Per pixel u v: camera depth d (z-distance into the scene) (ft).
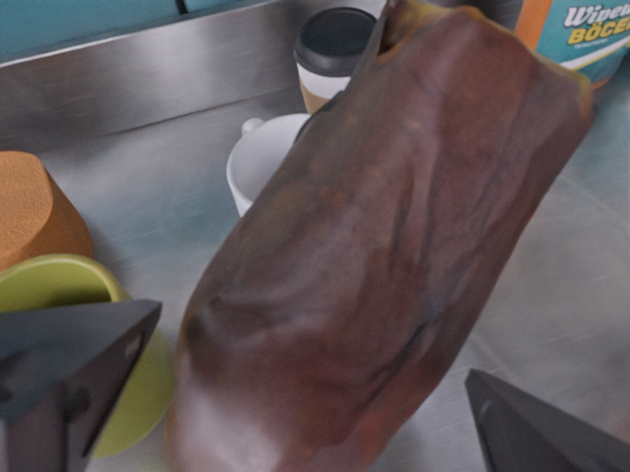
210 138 1.405
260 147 0.992
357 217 0.331
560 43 1.212
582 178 1.223
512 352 0.978
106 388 0.283
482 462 0.867
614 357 0.958
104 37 1.219
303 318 0.316
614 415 0.897
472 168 0.330
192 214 1.246
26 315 0.285
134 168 1.357
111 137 1.438
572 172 1.236
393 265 0.322
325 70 1.037
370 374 0.316
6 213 1.013
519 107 0.331
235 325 0.330
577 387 0.930
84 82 1.287
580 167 1.244
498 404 0.345
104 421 0.297
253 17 1.285
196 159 1.360
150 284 1.133
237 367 0.317
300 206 0.360
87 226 1.248
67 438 0.238
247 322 0.328
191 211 1.252
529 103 0.333
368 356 0.314
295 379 0.309
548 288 1.054
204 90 1.419
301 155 0.400
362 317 0.314
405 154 0.330
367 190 0.332
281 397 0.309
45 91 1.275
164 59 1.304
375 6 1.369
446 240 0.328
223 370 0.320
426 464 0.872
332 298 0.318
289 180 0.387
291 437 0.306
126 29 1.233
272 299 0.327
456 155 0.329
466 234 0.332
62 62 1.227
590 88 0.363
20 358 0.234
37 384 0.208
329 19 1.100
